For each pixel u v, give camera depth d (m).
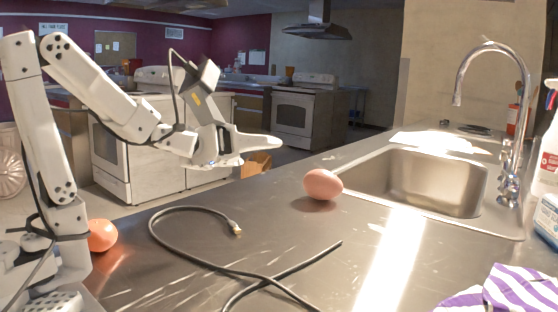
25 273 0.222
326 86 4.975
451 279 0.374
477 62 2.469
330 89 4.937
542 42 2.094
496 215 0.571
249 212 0.552
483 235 0.492
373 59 6.988
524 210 0.600
